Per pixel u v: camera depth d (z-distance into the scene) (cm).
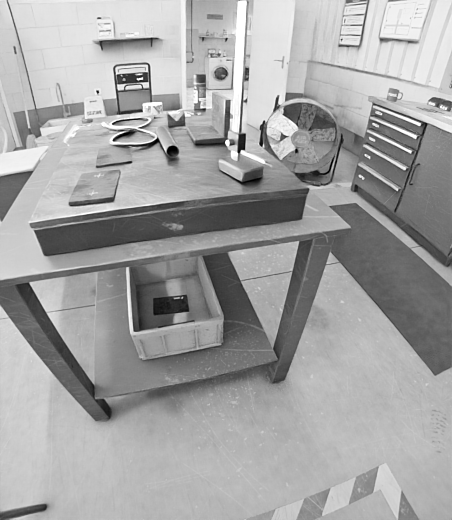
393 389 112.5
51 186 59.5
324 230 64.0
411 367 120.7
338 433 98.7
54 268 51.0
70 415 98.8
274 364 107.9
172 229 58.4
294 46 375.5
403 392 111.1
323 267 75.2
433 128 163.0
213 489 82.8
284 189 60.4
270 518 76.0
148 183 60.6
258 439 97.3
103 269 53.5
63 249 53.7
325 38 346.7
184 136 87.8
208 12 636.7
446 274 172.9
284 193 60.6
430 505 77.4
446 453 89.9
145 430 97.7
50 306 141.5
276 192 59.9
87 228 52.6
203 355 102.2
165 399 108.3
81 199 53.2
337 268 174.6
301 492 82.3
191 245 58.0
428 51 217.5
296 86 416.8
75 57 309.9
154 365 97.9
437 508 76.7
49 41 288.6
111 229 54.3
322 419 103.4
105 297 121.5
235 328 112.3
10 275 48.7
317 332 137.1
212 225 60.6
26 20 267.7
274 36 308.5
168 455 91.1
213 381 115.8
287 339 93.9
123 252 55.5
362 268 174.5
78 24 287.4
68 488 78.6
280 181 63.4
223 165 64.8
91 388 87.3
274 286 161.0
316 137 237.3
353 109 330.2
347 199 247.0
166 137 76.2
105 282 128.6
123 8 290.8
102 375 93.0
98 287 125.9
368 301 153.6
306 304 83.8
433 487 81.4
